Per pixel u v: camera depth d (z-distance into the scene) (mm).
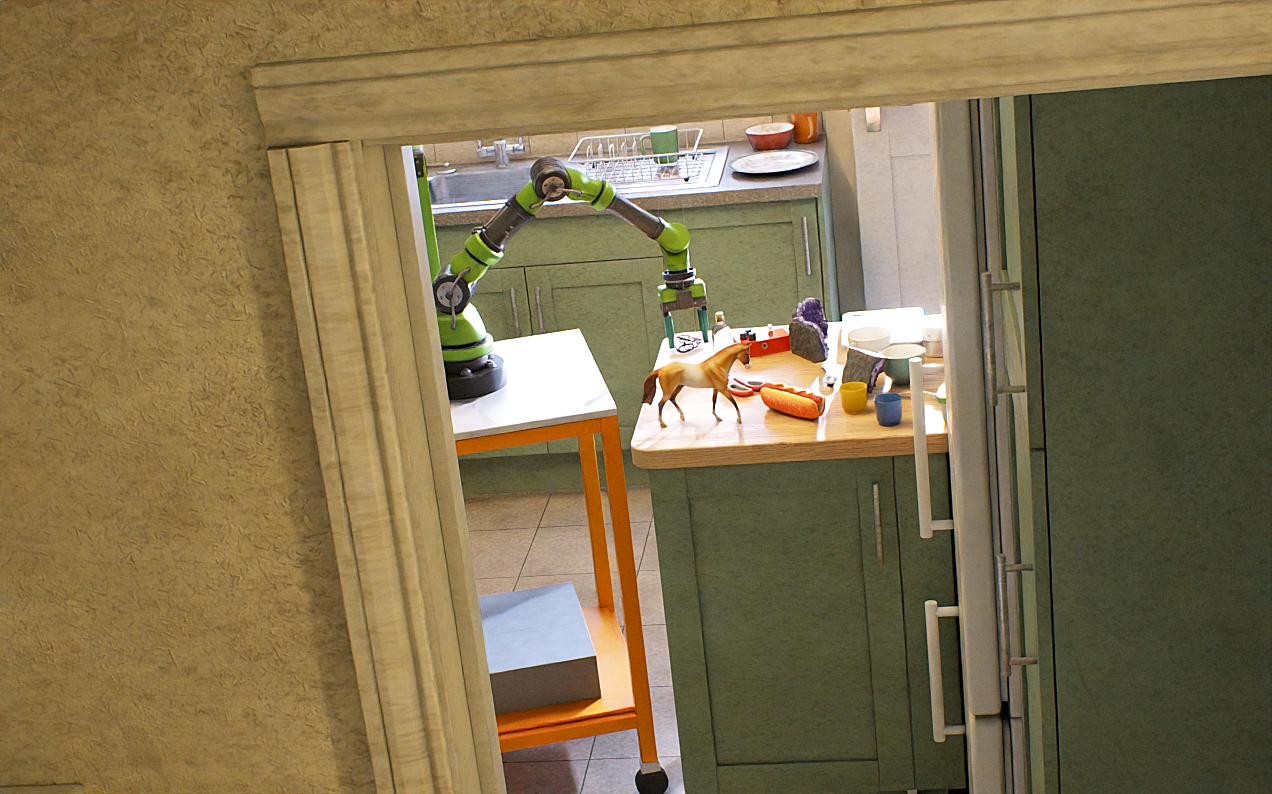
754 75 1179
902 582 3789
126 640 1375
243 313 1282
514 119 1208
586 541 5638
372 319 1264
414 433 1317
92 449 1328
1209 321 2282
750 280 5646
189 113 1240
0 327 1306
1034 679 2772
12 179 1269
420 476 1325
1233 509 2356
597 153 6134
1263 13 1130
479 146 6078
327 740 1384
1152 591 2404
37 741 1412
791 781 3962
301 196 1235
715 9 1180
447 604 1377
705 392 3989
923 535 3644
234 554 1343
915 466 3706
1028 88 1174
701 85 1187
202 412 1309
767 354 4165
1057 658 2449
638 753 4491
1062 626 2433
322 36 1214
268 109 1220
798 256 5598
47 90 1246
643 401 3847
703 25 1176
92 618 1373
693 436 3766
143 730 1399
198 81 1233
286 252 1249
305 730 1383
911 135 5902
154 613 1365
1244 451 2330
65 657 1386
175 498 1333
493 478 6007
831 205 6088
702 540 3815
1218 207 2237
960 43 1156
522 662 4266
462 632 1397
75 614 1373
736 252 5623
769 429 3757
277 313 1279
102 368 1307
